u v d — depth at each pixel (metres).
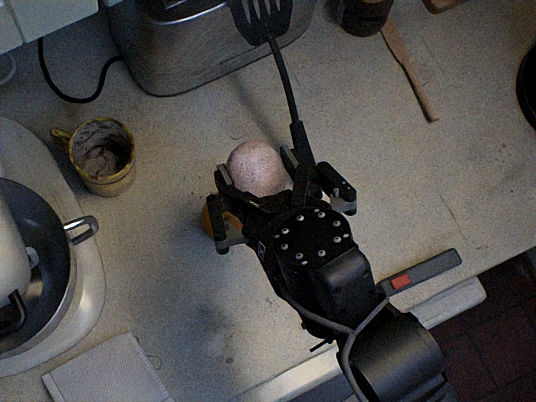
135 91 1.044
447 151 1.028
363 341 0.541
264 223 0.674
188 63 0.952
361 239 1.002
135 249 0.998
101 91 1.044
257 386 1.015
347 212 0.693
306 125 1.035
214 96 1.043
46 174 0.982
